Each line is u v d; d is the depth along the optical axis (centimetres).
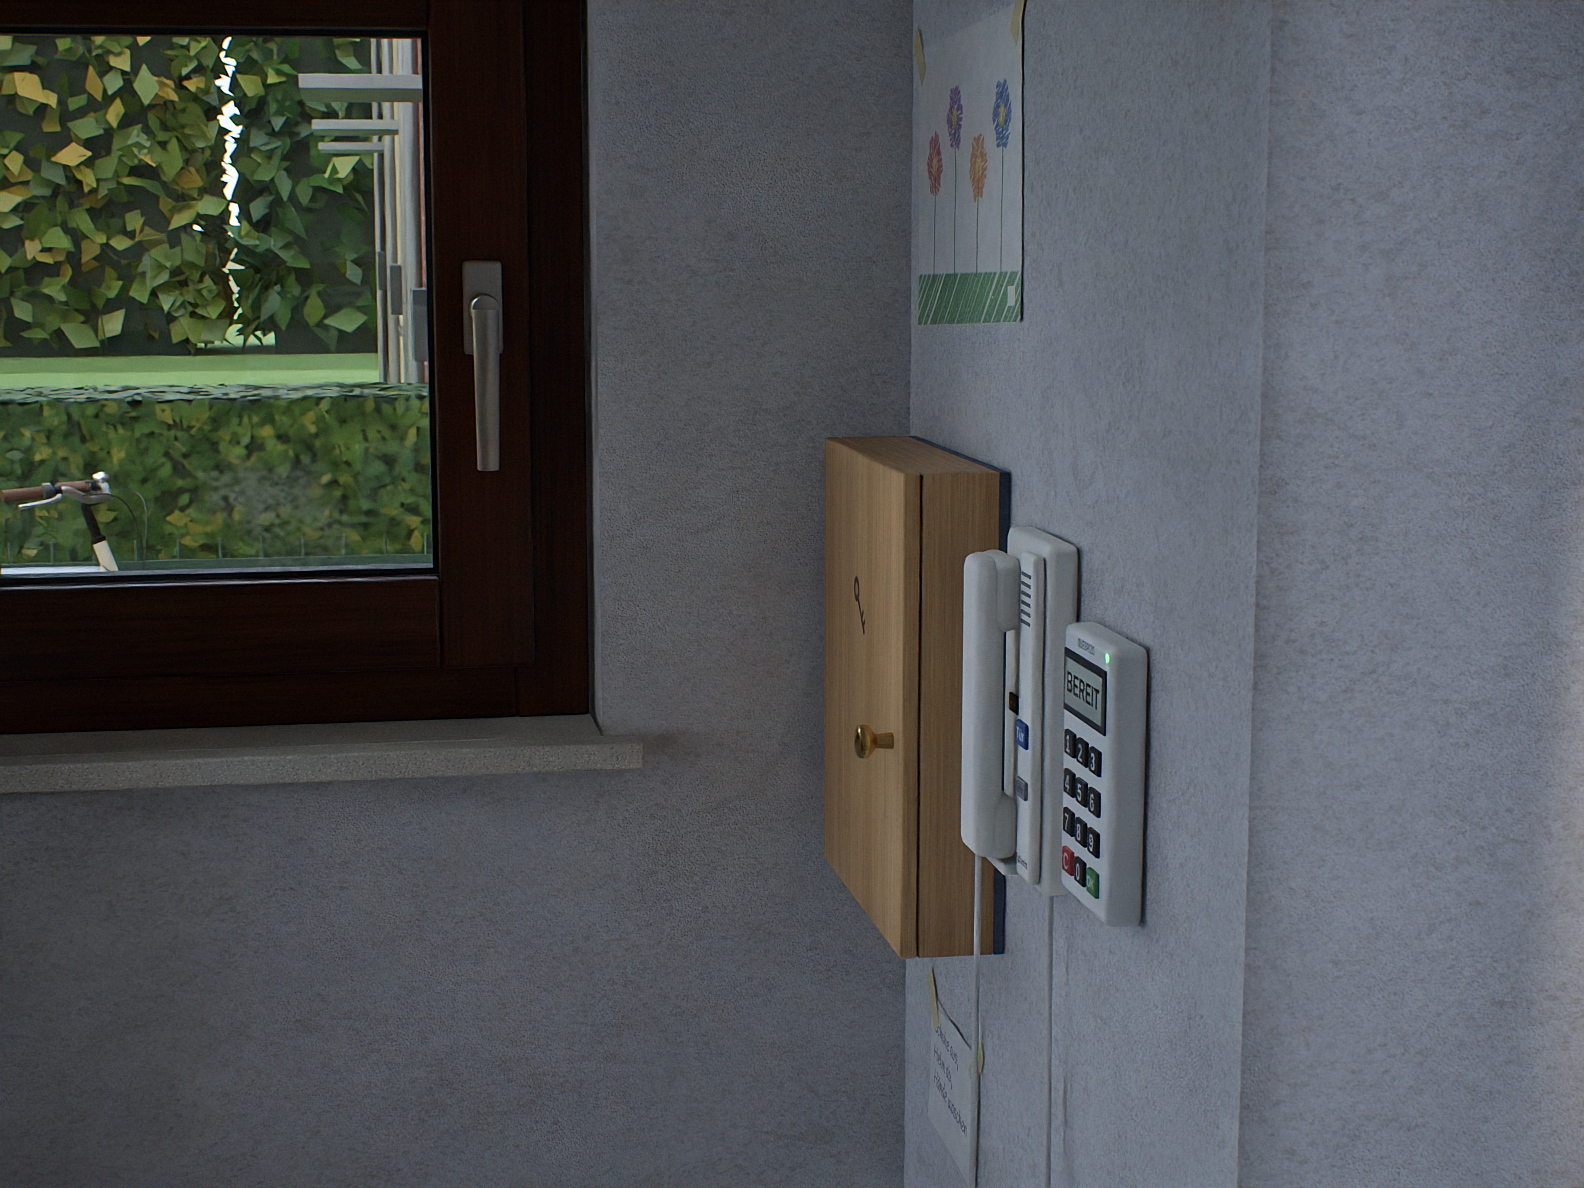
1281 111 120.2
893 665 172.1
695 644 198.2
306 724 201.9
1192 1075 135.1
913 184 195.0
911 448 185.1
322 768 190.9
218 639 197.3
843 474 187.5
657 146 191.6
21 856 191.4
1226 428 127.3
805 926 203.4
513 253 196.7
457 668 203.1
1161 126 136.0
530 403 199.2
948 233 183.2
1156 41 136.5
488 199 195.7
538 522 202.5
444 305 196.4
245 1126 197.7
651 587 196.8
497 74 194.4
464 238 195.9
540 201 198.5
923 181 190.9
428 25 194.2
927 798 171.1
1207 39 128.3
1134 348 141.7
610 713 197.8
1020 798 157.2
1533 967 129.7
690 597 197.5
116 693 198.7
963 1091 186.0
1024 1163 170.2
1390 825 127.1
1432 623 125.7
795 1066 205.1
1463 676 126.5
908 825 171.1
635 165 191.5
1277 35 119.6
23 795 190.7
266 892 195.2
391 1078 199.3
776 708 200.1
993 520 168.8
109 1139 196.0
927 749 170.5
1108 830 141.4
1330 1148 129.2
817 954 203.9
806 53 192.5
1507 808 128.0
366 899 196.7
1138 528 141.9
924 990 198.9
